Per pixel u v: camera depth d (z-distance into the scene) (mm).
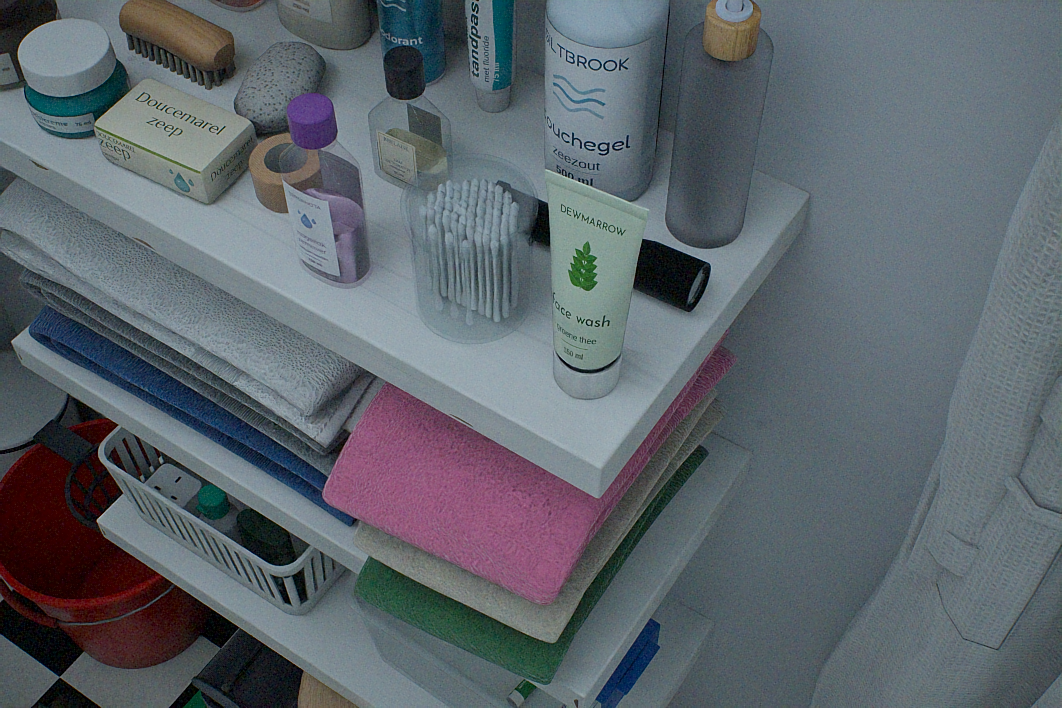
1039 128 757
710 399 1011
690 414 996
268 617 1362
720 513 1120
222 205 883
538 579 855
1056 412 746
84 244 1023
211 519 1343
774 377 1042
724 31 738
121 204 885
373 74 963
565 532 857
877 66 792
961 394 801
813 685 1330
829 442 1056
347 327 819
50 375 1198
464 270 796
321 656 1336
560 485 871
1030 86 743
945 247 855
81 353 1124
